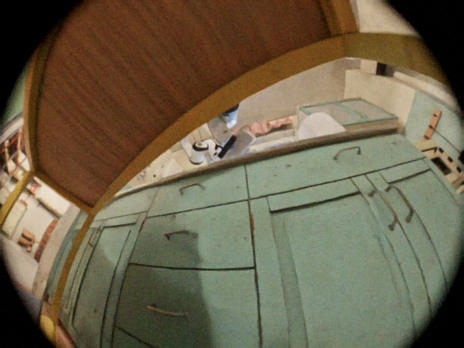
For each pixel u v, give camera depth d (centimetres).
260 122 199.1
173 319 20.3
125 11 7.0
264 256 24.9
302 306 17.0
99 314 22.3
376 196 23.4
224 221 33.7
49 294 29.0
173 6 8.4
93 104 16.6
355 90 125.3
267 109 182.7
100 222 56.1
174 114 20.7
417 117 54.6
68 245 55.6
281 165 40.7
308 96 163.1
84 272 35.6
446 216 10.2
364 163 30.2
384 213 20.3
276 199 33.1
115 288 28.0
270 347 13.7
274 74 13.9
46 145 19.8
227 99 16.6
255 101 174.1
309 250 22.9
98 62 11.5
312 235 24.6
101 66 12.2
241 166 46.8
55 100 12.9
